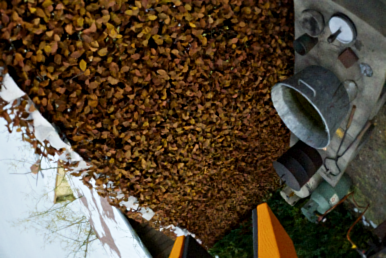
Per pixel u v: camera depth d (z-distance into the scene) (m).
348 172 2.765
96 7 0.871
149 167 1.739
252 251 3.292
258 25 1.483
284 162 1.930
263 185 3.323
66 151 1.233
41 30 0.796
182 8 1.090
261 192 3.463
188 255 0.079
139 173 1.601
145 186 1.744
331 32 1.090
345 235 3.159
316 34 1.103
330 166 1.888
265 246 0.063
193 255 0.081
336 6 0.957
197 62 1.327
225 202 2.815
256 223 0.073
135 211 1.823
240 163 2.438
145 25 1.057
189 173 1.900
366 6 0.952
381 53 0.894
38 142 1.075
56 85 0.986
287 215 3.353
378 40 0.866
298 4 1.149
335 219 3.186
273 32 1.590
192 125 1.734
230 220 3.368
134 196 1.747
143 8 0.998
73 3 0.799
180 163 1.784
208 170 2.237
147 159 1.630
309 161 1.896
